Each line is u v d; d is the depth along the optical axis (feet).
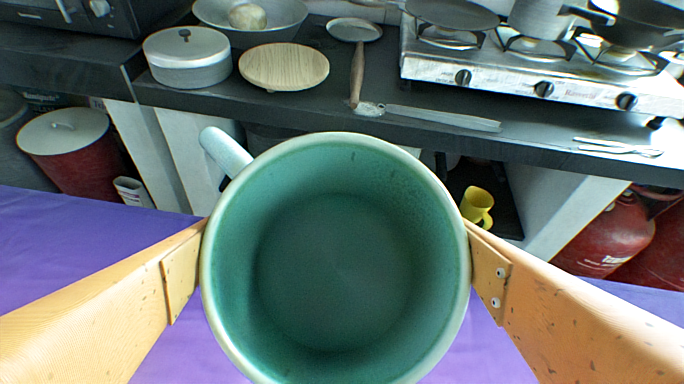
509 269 0.288
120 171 4.821
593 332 0.198
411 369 0.336
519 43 3.073
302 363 0.430
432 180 0.383
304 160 0.444
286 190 0.511
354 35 3.624
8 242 1.491
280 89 2.569
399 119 2.626
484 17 3.041
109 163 4.565
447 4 3.214
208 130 0.431
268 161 0.394
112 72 2.859
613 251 3.590
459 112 2.770
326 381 0.378
